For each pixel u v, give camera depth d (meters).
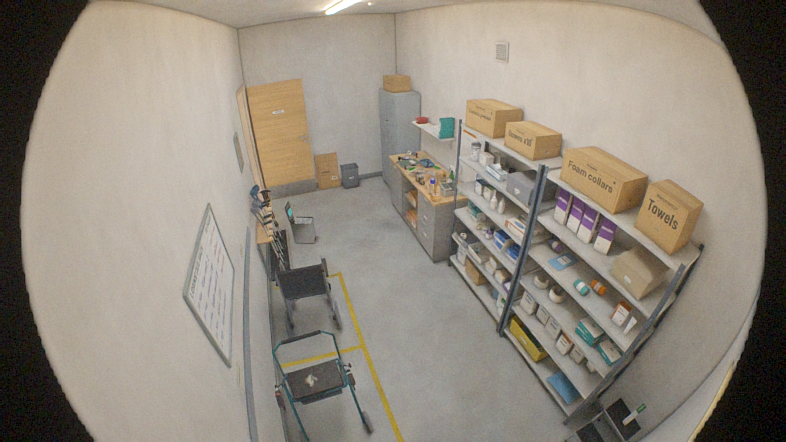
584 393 1.941
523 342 2.742
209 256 1.720
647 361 1.694
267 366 2.470
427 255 4.254
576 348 2.183
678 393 1.321
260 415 1.759
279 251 3.968
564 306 2.319
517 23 2.374
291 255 4.309
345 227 4.863
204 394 1.088
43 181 0.367
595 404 2.223
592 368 2.071
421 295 3.643
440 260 4.136
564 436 2.049
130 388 0.585
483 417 2.343
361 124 5.704
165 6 1.132
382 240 4.564
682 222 1.149
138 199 0.954
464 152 3.864
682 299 1.414
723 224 1.068
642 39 1.325
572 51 1.931
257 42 4.332
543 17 2.069
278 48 4.508
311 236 4.460
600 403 2.164
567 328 2.130
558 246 2.372
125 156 0.870
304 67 4.825
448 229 3.898
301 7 2.871
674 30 1.045
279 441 1.925
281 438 2.014
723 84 0.822
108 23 0.598
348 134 5.719
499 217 2.864
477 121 2.801
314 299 3.613
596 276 2.127
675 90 1.232
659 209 1.294
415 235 4.637
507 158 3.073
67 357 0.338
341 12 4.141
